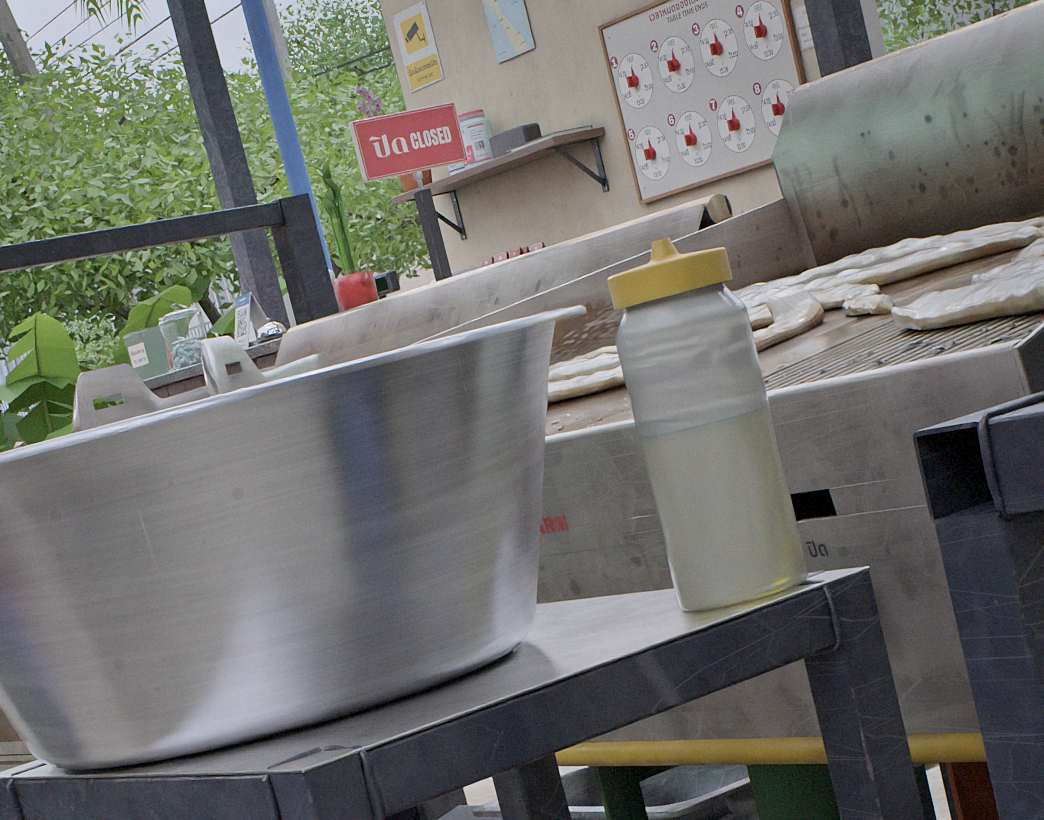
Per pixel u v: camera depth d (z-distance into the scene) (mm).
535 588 1024
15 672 969
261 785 876
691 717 1329
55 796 1023
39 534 916
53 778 1019
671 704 947
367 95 7882
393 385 908
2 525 920
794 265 1981
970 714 1157
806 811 1582
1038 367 1049
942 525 831
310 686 938
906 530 1140
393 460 919
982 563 822
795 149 1945
